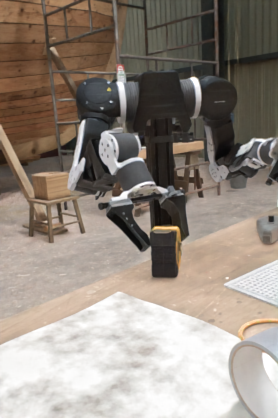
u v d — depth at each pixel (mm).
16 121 6645
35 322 524
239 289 573
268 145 884
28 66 5913
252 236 817
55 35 5959
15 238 4111
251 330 470
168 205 713
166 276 636
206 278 626
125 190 690
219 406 352
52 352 451
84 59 6969
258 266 660
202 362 415
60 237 4037
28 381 403
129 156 716
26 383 400
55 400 373
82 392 382
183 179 5218
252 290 567
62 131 7667
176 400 363
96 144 776
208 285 600
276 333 326
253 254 716
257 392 349
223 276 629
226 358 419
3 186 7687
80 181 845
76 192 6516
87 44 6802
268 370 395
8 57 5477
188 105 1012
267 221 816
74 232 4184
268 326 477
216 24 5016
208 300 552
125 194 676
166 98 986
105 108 960
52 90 4902
